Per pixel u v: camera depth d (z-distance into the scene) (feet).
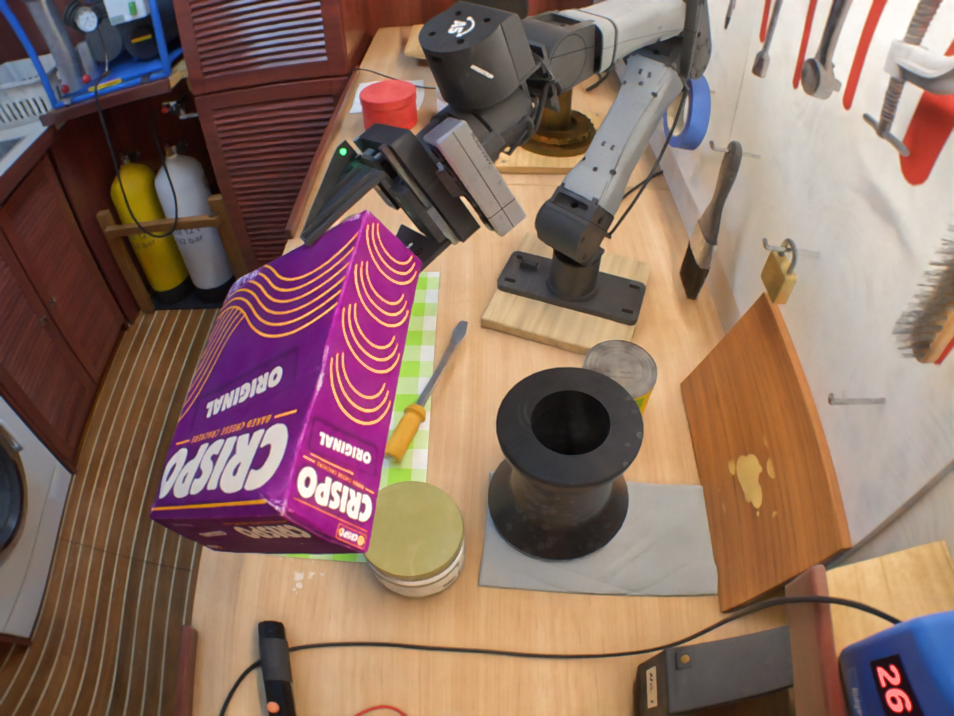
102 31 3.931
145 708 3.554
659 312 2.516
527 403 1.627
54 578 4.248
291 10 3.761
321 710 1.475
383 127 1.381
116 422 5.536
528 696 1.522
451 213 1.418
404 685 1.549
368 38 4.899
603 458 1.496
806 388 1.582
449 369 2.331
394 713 1.484
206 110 4.407
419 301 2.566
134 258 6.413
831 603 0.781
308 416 0.960
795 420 1.567
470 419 2.180
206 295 6.500
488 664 1.597
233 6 3.660
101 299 5.720
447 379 2.299
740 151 1.825
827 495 1.355
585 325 2.399
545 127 3.281
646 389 1.848
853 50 1.139
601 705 1.487
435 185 1.364
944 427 0.919
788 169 1.664
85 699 3.525
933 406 0.967
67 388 5.001
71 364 5.080
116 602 4.207
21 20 4.331
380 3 4.772
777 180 1.755
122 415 5.599
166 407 5.680
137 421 5.555
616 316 2.387
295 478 0.902
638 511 1.914
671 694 1.238
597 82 3.801
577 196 2.110
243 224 5.437
